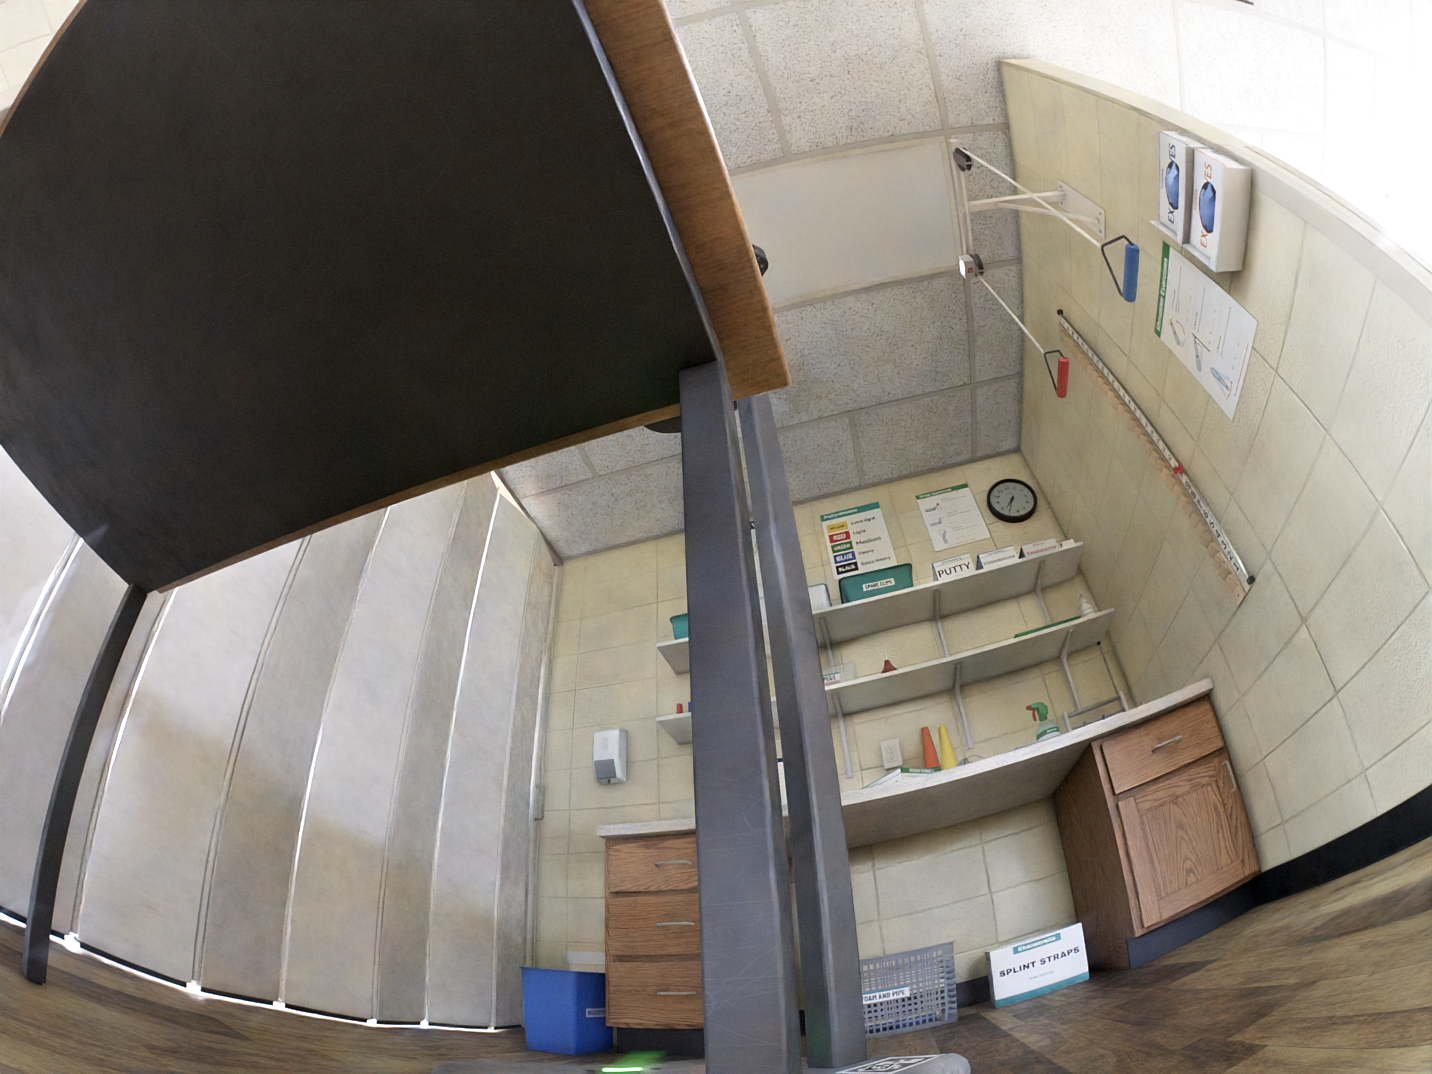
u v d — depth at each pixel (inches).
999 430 111.52
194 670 42.35
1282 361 31.75
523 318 17.09
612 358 18.32
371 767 62.31
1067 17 51.69
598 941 79.45
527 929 81.24
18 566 24.70
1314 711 31.54
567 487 119.52
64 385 15.68
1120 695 69.46
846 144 72.22
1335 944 11.63
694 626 12.52
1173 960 33.11
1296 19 34.08
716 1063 6.77
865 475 119.84
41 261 11.38
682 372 18.56
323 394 18.36
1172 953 36.70
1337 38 31.39
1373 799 21.01
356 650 67.54
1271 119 52.30
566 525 127.65
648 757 99.30
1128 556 73.44
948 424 110.46
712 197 16.41
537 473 116.78
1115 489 74.11
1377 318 18.76
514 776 91.80
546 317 17.13
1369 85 34.39
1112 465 73.48
